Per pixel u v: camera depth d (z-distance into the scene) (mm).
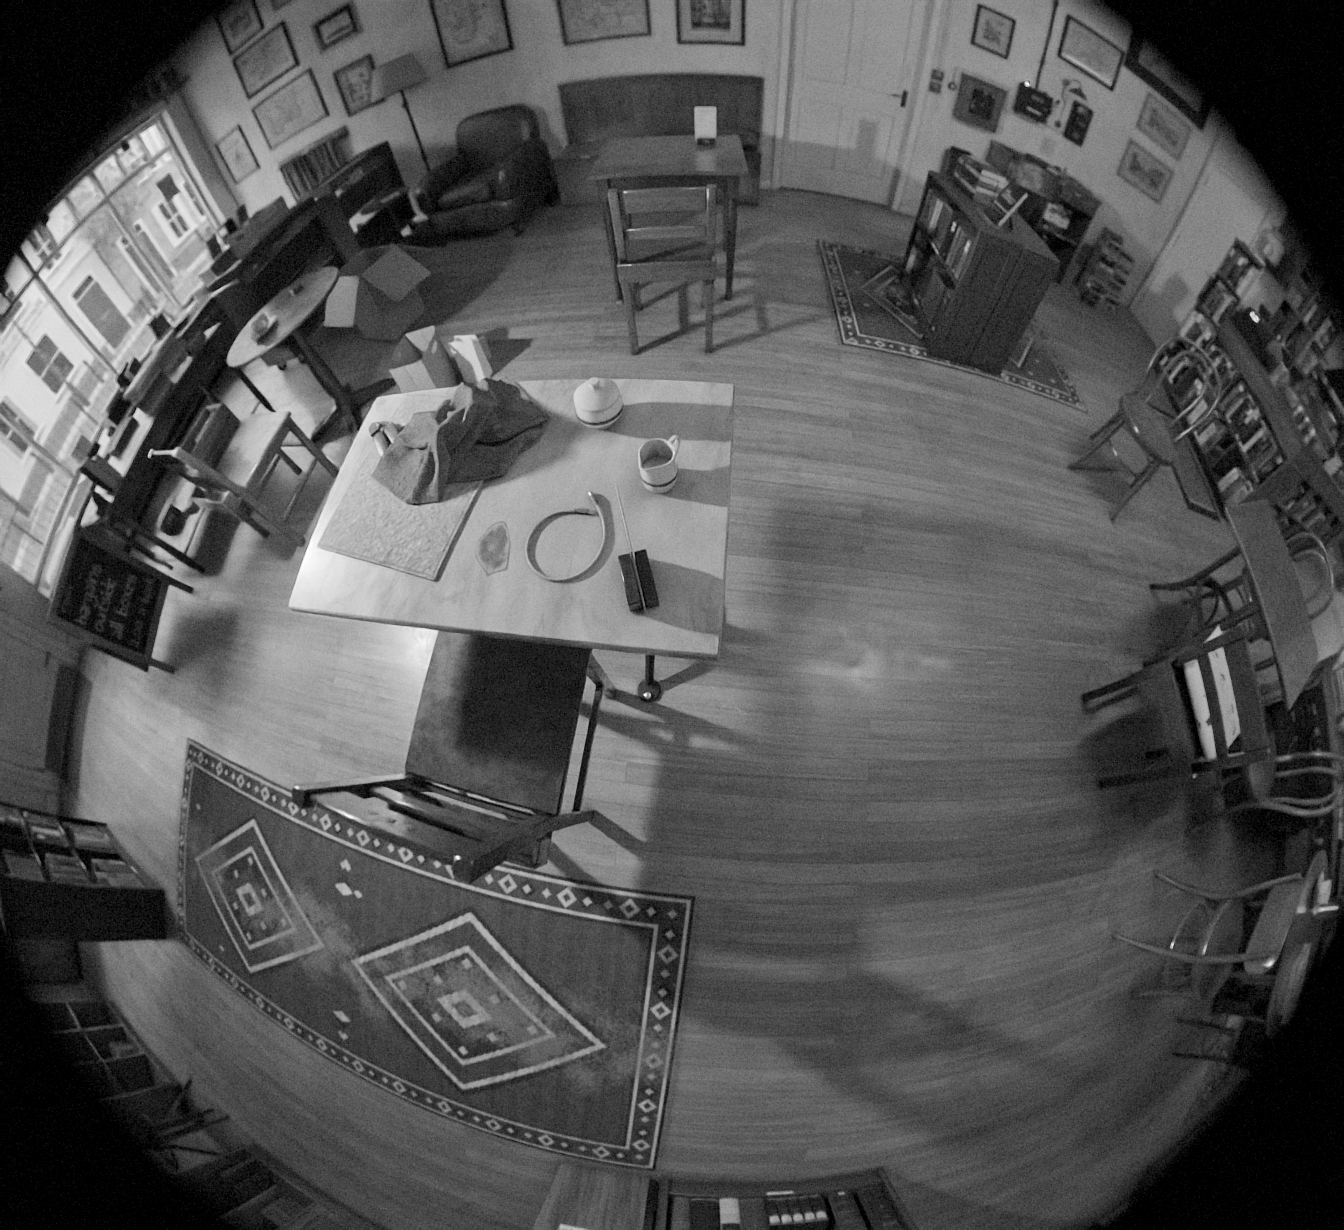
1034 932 1066
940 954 1098
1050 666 1390
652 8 1357
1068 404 1846
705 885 1249
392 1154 821
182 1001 948
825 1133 887
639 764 1384
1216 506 1604
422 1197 731
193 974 1028
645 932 1203
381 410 1006
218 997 1008
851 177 2507
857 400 1838
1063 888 1104
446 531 852
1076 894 1085
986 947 1080
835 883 1222
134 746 1440
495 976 1155
